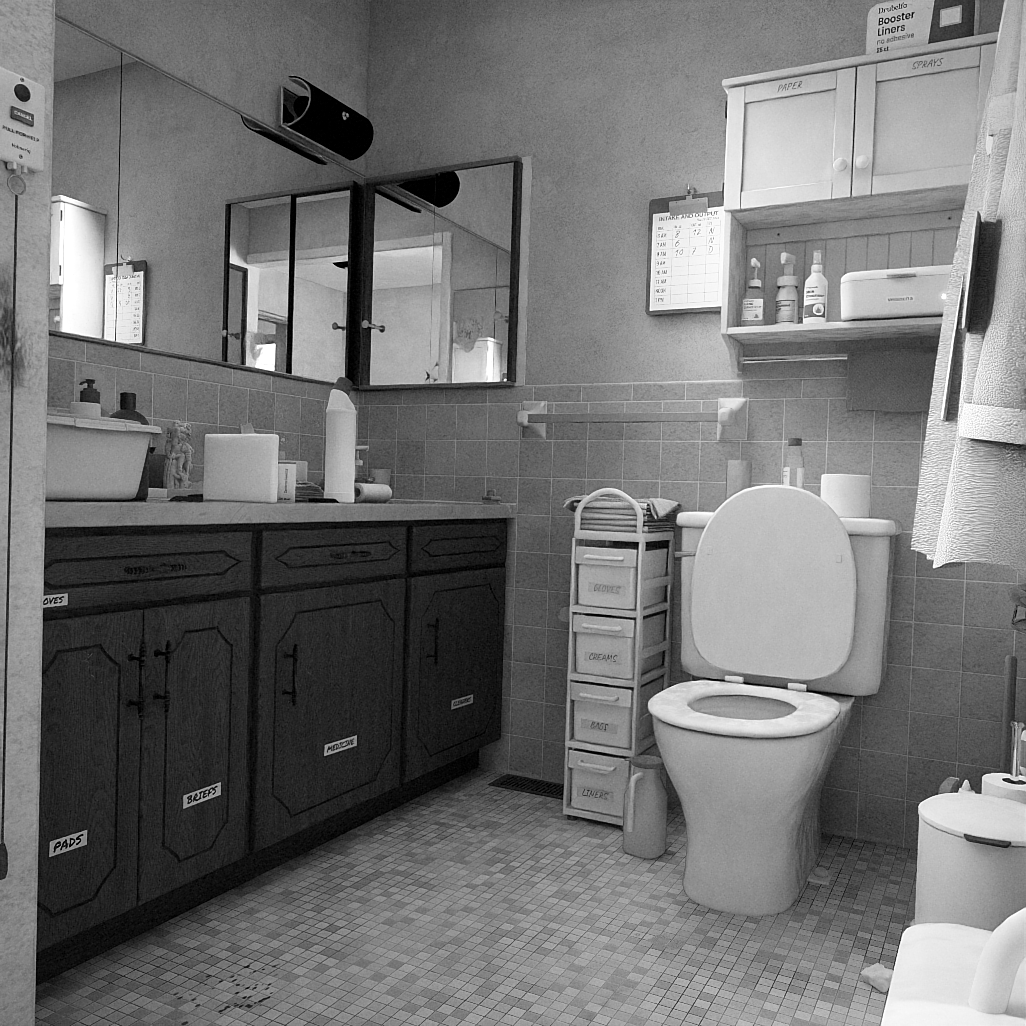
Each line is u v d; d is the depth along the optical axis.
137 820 1.602
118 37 2.190
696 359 2.535
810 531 2.140
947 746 2.254
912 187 2.110
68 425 1.431
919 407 2.226
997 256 1.031
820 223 2.366
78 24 2.096
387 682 2.245
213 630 1.739
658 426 2.580
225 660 1.769
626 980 1.622
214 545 1.733
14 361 1.242
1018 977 0.530
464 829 2.320
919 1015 0.493
